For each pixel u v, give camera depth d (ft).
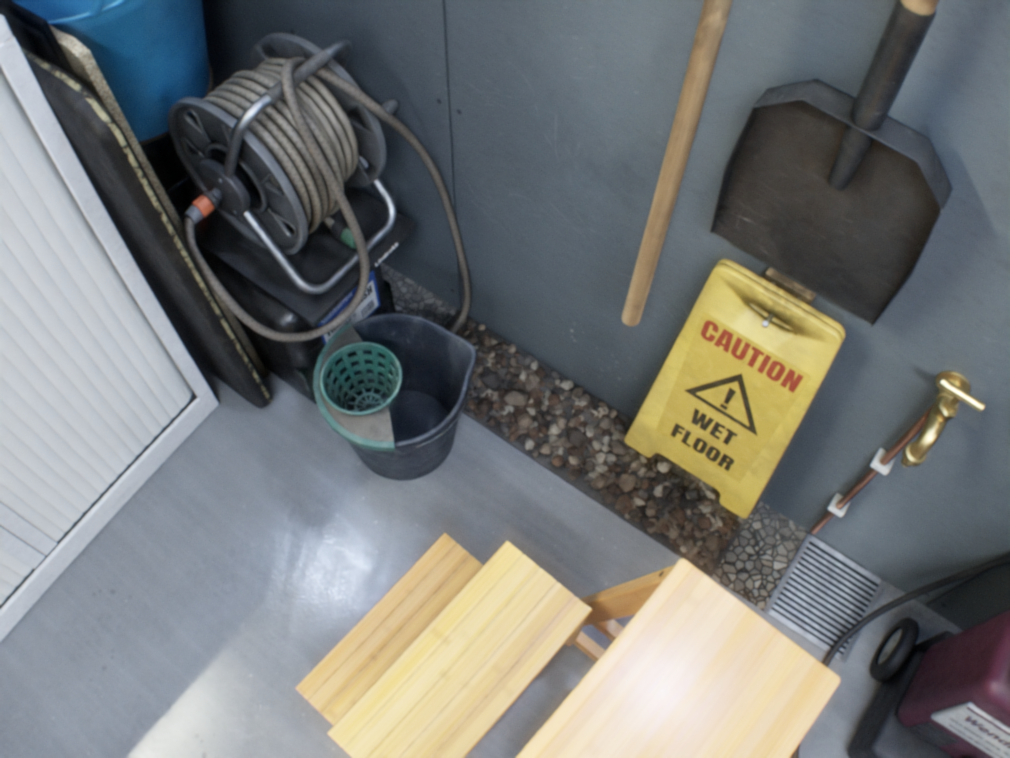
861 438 4.436
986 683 3.523
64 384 4.534
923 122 2.819
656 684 2.897
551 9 3.576
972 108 2.640
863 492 4.793
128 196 3.716
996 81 2.502
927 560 4.860
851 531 5.195
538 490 5.705
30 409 4.388
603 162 4.146
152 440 5.587
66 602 5.235
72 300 4.261
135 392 5.161
